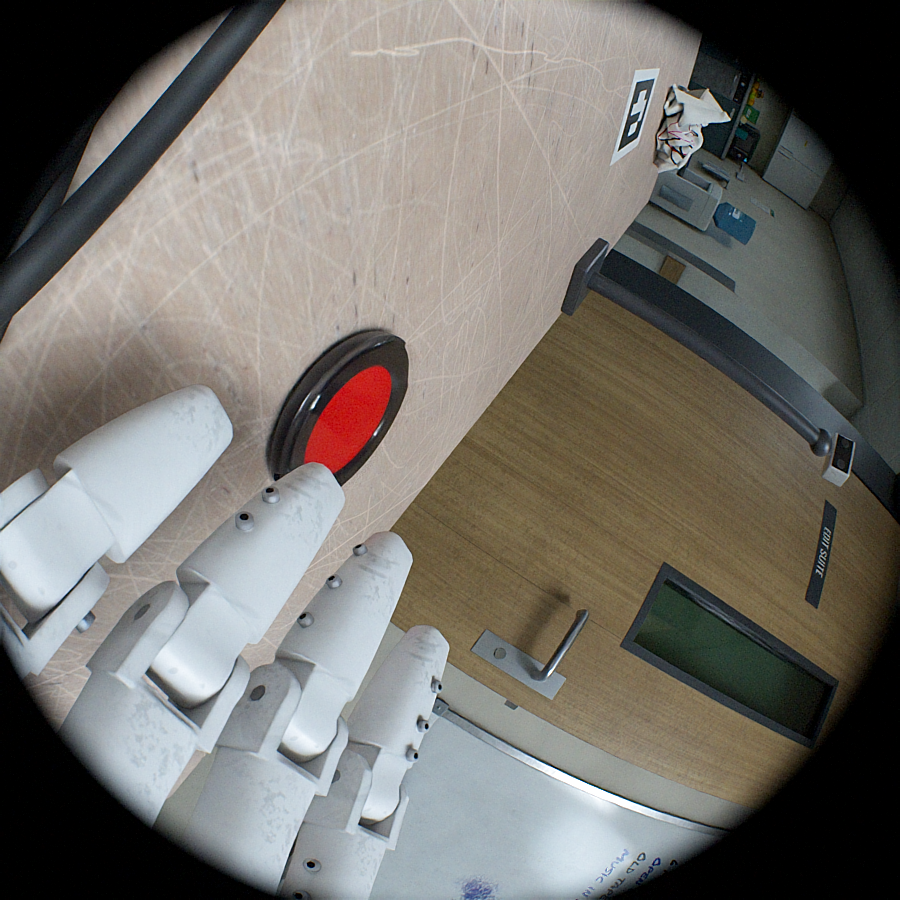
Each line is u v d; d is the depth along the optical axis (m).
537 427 0.863
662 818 0.578
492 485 0.804
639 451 0.847
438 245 0.139
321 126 0.068
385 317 0.139
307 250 0.090
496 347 0.272
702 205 2.270
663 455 0.845
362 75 0.065
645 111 0.246
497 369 0.306
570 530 0.768
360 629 0.063
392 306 0.138
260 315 0.090
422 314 0.160
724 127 3.090
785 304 2.213
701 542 0.757
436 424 0.256
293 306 0.098
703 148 3.540
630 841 0.559
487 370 0.285
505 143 0.129
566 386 0.912
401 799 0.054
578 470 0.823
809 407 0.998
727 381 0.950
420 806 0.626
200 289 0.071
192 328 0.074
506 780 0.658
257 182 0.066
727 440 0.869
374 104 0.074
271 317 0.094
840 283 2.549
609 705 0.618
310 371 0.116
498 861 0.556
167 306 0.066
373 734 0.059
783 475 0.831
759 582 0.713
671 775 0.538
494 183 0.142
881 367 1.731
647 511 0.787
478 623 0.689
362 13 0.051
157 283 0.061
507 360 0.317
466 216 0.141
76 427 0.058
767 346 2.255
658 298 1.142
